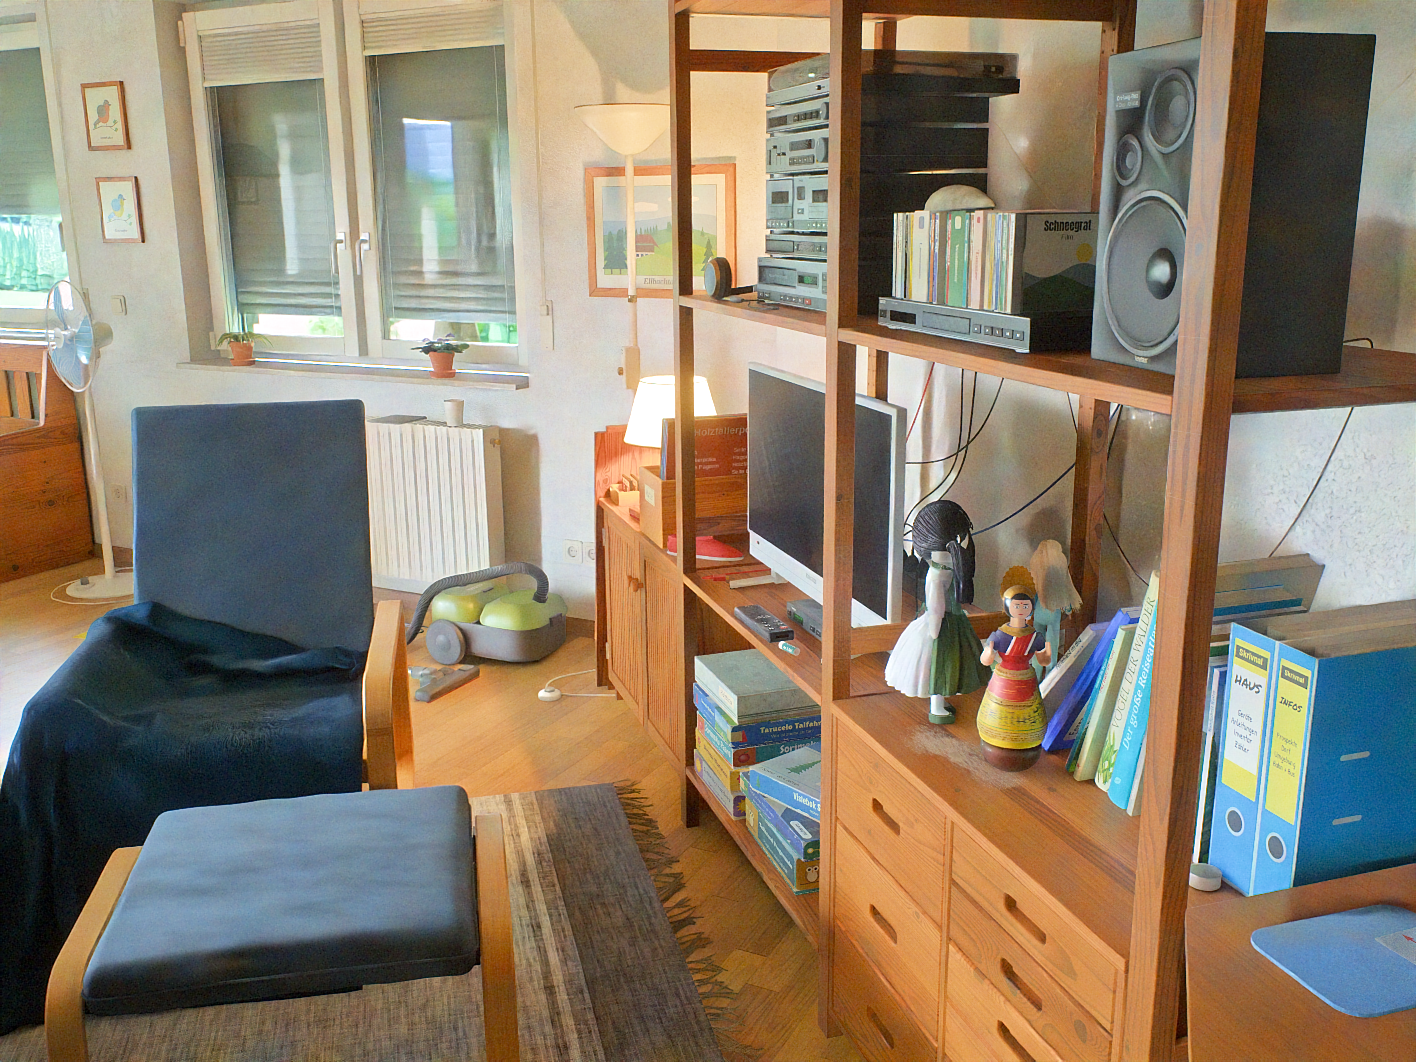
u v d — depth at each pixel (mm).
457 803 2332
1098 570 2244
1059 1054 1552
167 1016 2375
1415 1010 1156
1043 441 2562
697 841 3021
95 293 5245
